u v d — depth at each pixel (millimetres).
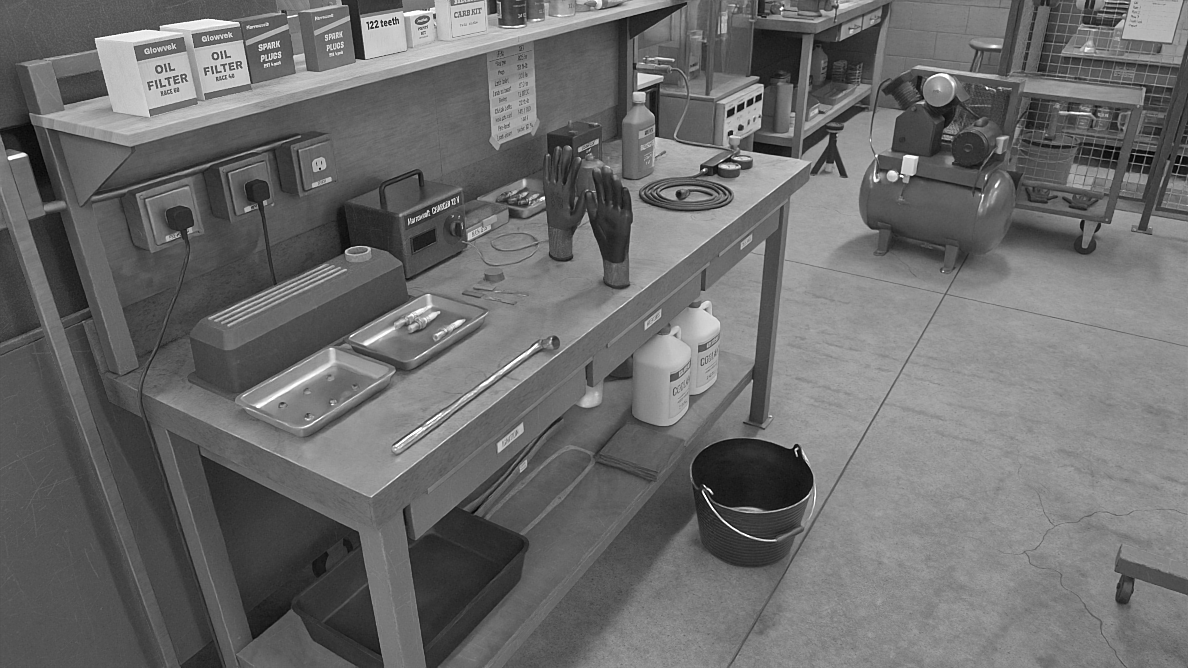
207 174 1517
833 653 2043
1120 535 2394
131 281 1457
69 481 1508
